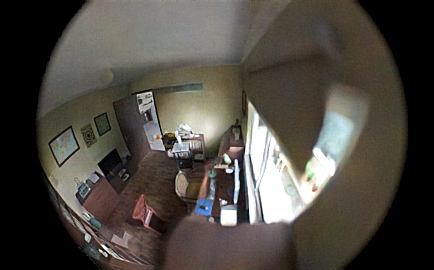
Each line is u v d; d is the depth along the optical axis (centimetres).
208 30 62.7
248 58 126.3
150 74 239.7
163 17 34.3
